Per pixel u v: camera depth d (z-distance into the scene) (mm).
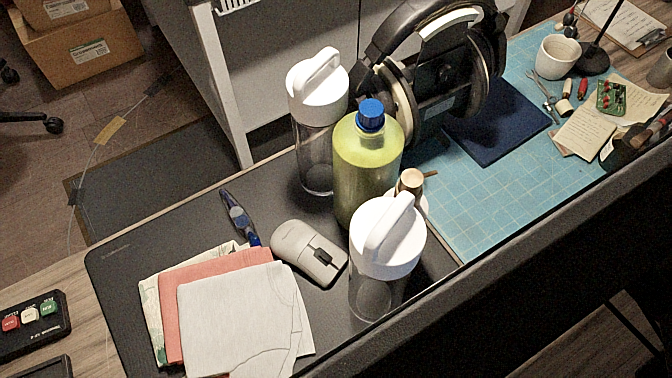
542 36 899
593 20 915
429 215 708
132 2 2078
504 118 784
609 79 827
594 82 840
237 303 616
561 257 217
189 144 1689
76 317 637
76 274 668
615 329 625
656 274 345
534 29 909
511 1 1720
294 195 726
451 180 739
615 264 239
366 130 515
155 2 1729
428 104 640
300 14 1691
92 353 613
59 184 1608
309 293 648
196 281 622
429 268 666
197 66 1566
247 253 654
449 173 745
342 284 655
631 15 924
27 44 1631
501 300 208
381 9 1702
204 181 1611
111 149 1681
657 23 912
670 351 343
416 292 648
